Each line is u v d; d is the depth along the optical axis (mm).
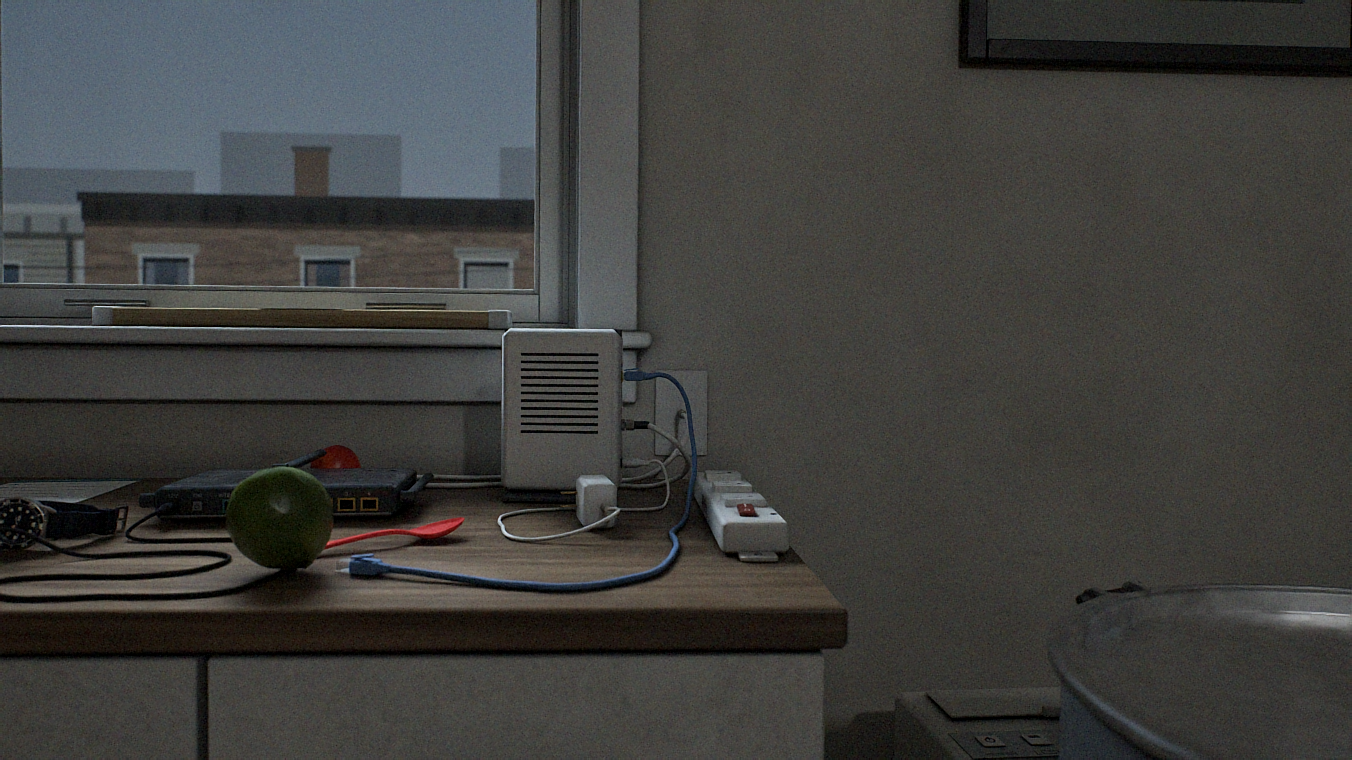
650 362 1174
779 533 712
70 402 1142
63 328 1102
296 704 559
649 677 569
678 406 1172
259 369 1137
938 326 1190
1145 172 1198
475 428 1166
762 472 1185
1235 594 683
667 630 564
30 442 1141
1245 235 1206
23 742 552
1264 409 1214
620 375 978
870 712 1200
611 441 970
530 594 594
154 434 1147
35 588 597
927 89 1181
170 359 1131
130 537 745
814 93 1175
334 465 1023
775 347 1181
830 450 1188
